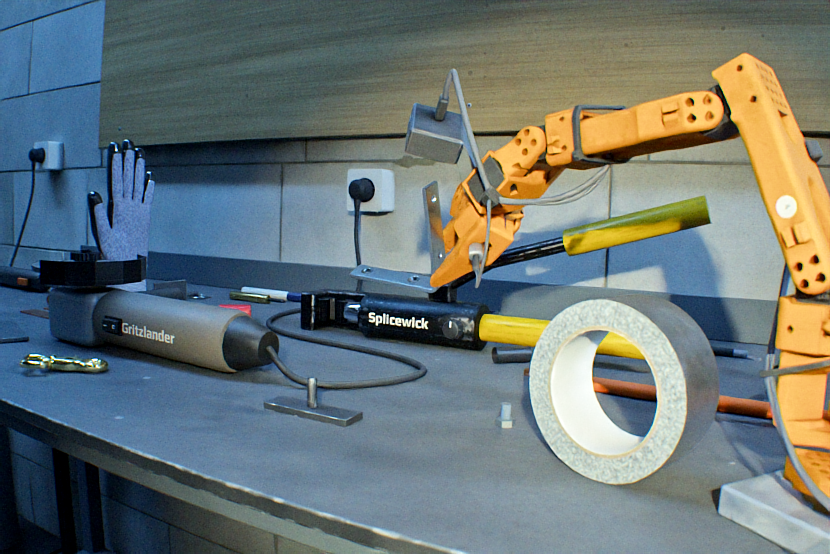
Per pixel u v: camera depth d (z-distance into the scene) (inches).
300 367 26.72
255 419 19.88
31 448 67.84
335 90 44.20
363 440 18.44
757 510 12.55
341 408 20.60
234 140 48.76
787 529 11.77
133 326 26.26
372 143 44.72
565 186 38.56
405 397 22.92
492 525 13.40
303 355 28.91
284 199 48.59
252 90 47.68
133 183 36.06
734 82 14.38
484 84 39.11
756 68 14.22
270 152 48.94
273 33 46.52
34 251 64.90
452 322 29.91
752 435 18.87
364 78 43.07
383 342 32.36
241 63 48.08
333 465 16.51
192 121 50.76
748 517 12.76
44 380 22.60
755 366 28.19
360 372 26.26
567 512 14.01
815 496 11.32
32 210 64.82
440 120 20.61
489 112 39.06
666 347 14.33
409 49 41.38
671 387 14.24
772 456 17.03
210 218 52.28
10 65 66.35
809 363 13.17
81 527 64.20
